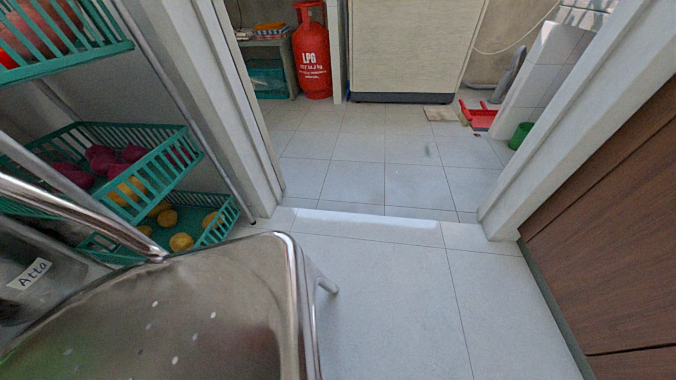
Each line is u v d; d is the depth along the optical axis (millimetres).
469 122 1341
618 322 410
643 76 359
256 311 240
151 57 429
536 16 1471
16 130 720
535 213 634
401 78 1460
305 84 1659
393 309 624
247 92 660
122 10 375
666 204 356
